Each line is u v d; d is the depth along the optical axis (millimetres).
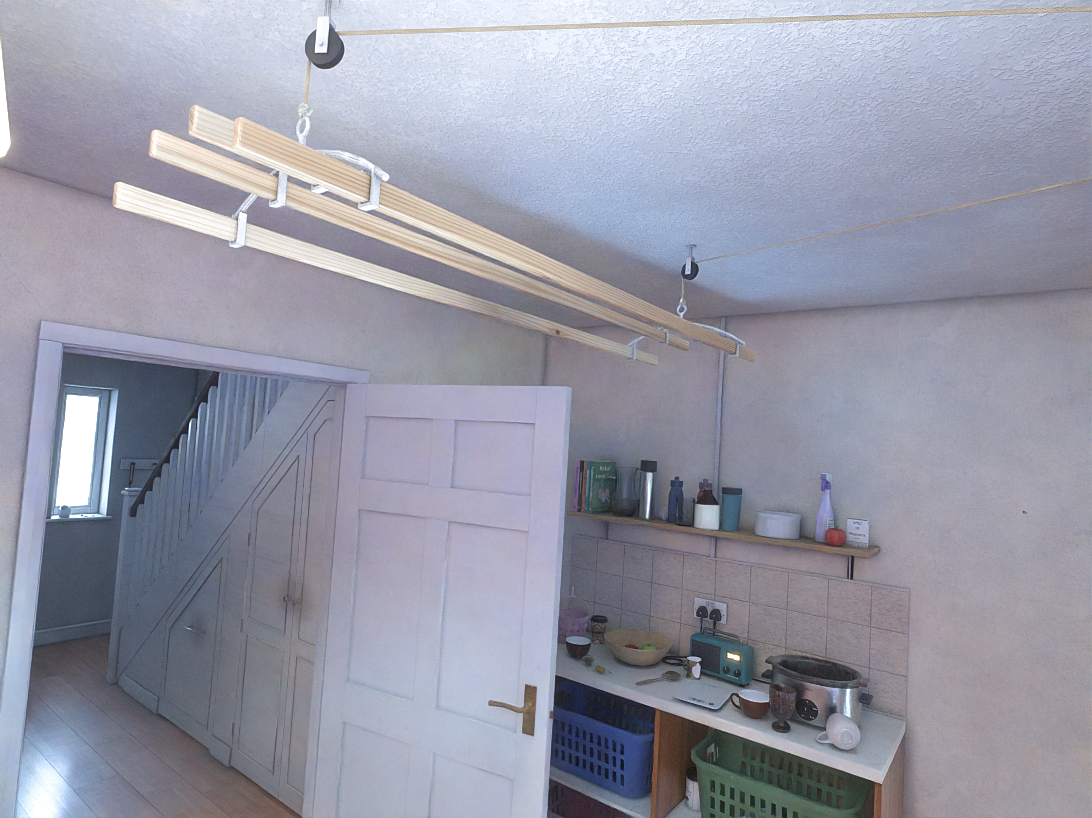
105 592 5340
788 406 2624
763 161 1319
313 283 2300
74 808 2937
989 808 2121
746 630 2648
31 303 1648
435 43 991
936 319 2327
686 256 1988
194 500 3877
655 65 1013
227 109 1237
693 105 1123
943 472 2276
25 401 1641
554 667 1956
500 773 1981
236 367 2080
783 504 2605
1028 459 2132
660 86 1071
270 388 3430
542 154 1348
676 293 2459
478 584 2086
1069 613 2037
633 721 2869
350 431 2378
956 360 2279
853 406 2474
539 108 1164
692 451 2866
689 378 2903
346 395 2402
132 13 962
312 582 3055
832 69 996
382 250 2122
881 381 2421
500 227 1823
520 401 2050
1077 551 2038
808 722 2168
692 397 2887
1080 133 1138
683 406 2910
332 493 2458
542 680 1939
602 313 1625
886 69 988
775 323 2684
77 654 4837
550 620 1942
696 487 2840
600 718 2964
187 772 3296
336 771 2284
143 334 1858
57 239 1690
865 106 1093
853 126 1161
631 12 894
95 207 1758
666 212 1633
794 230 1706
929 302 2345
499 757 1987
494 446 2098
